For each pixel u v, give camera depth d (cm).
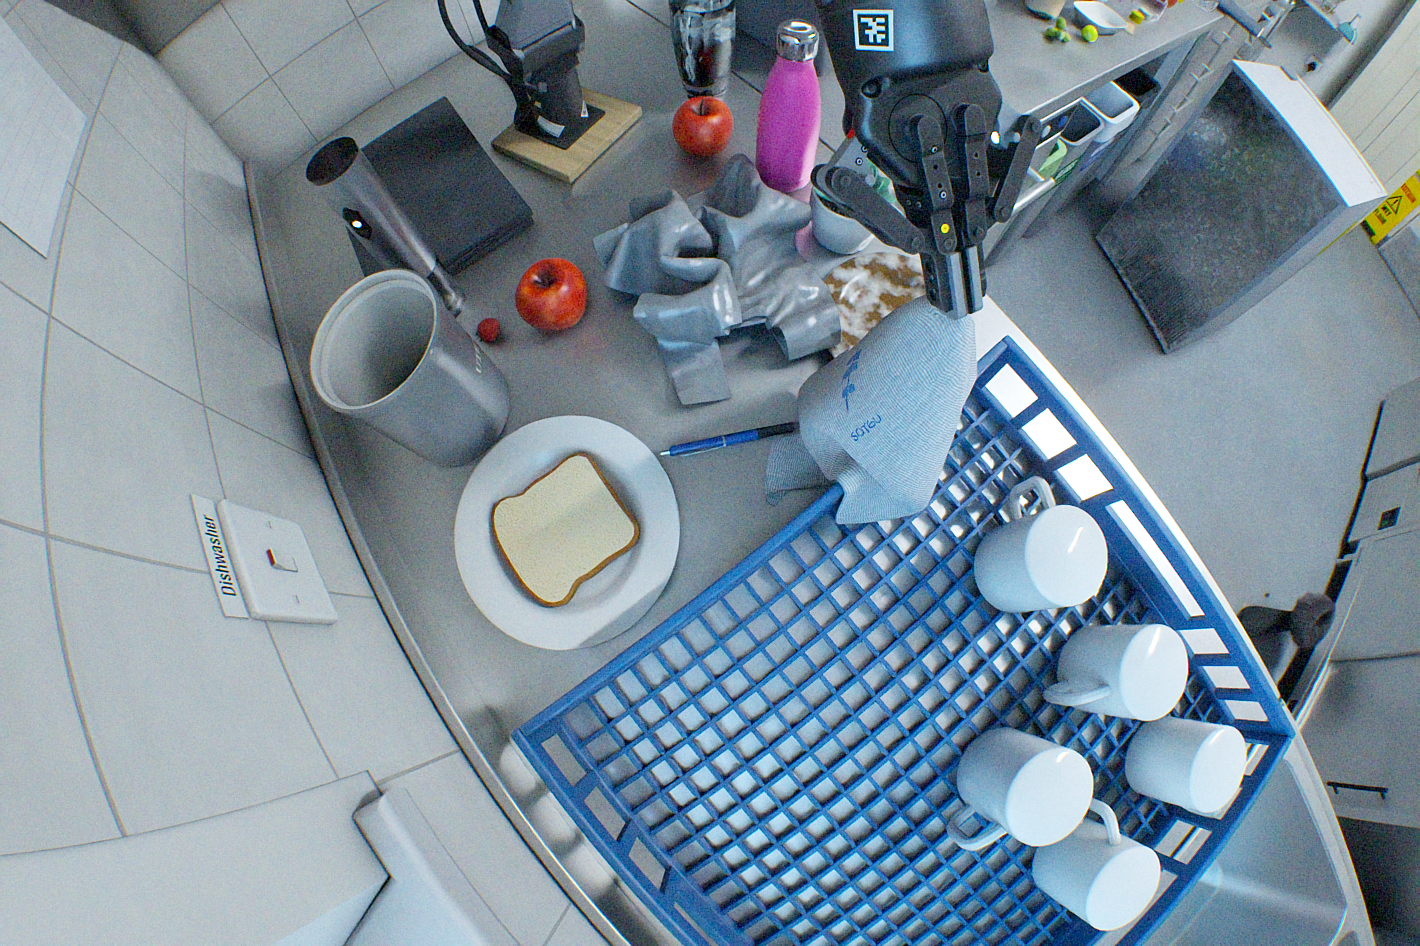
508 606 45.5
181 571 21.2
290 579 30.1
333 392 37.8
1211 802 29.4
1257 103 85.3
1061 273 162.4
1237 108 92.0
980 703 42.3
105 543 16.4
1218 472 139.6
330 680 28.8
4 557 9.8
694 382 52.6
